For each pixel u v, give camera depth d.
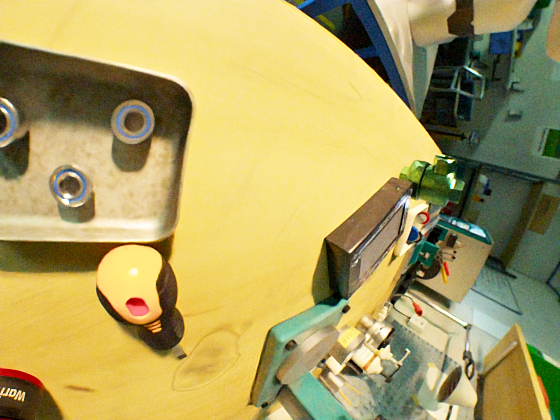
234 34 0.071
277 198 0.119
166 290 0.066
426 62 0.414
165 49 0.058
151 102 0.062
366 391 0.435
